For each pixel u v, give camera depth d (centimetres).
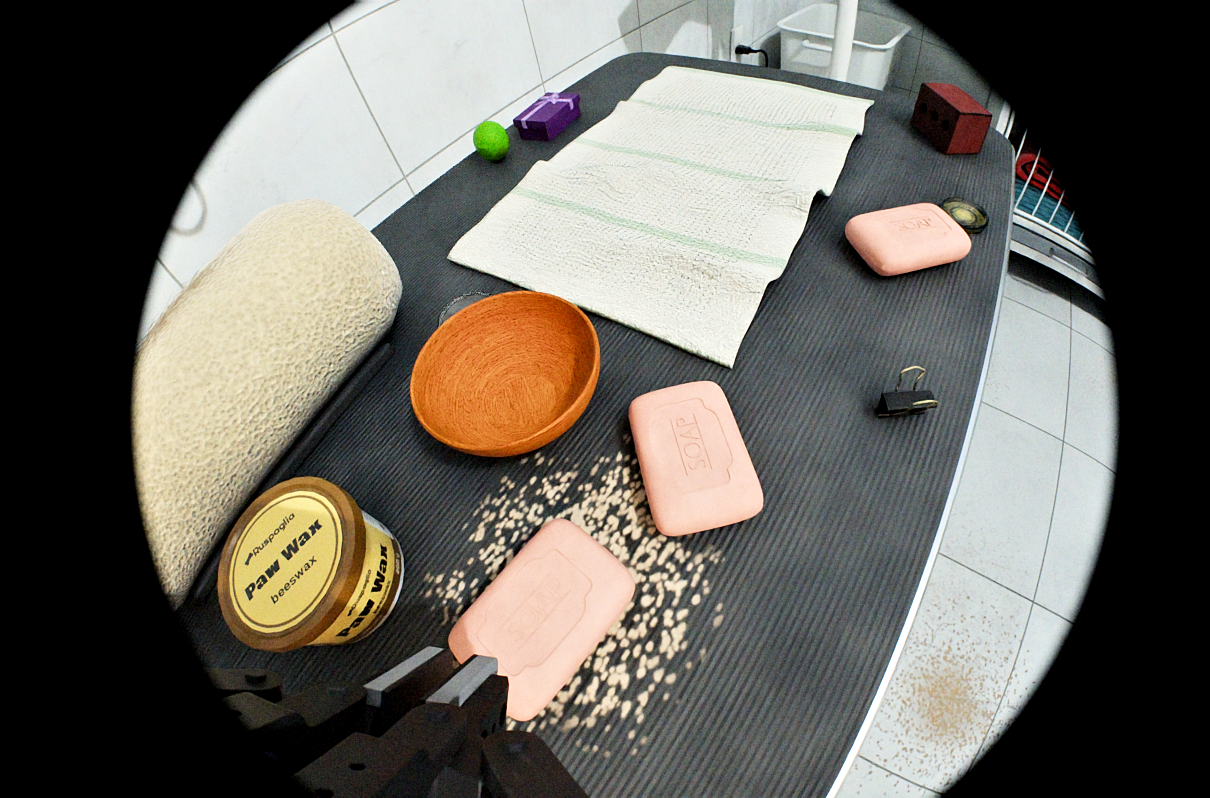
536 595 21.1
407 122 51.4
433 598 24.4
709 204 38.9
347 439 31.1
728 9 97.3
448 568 25.2
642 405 26.4
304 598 19.2
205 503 22.8
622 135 48.0
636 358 31.5
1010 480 81.8
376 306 29.8
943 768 58.6
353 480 29.2
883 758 61.8
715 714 19.9
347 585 19.5
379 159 50.8
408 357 34.5
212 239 38.8
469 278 38.6
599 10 66.8
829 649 20.6
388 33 43.2
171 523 20.8
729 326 31.3
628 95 54.7
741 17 104.0
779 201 37.5
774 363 29.8
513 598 21.3
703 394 26.1
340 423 32.0
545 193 43.2
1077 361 93.1
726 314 31.9
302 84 38.6
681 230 37.6
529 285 36.2
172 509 20.8
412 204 47.0
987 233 34.2
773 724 19.3
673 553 24.2
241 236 24.6
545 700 19.4
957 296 30.9
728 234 36.6
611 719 20.3
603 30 70.0
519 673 19.4
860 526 23.5
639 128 48.4
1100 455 80.2
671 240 37.0
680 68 56.7
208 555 25.2
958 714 62.8
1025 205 97.3
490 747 7.2
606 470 27.2
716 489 22.8
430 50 48.7
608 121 50.0
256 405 24.3
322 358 27.4
